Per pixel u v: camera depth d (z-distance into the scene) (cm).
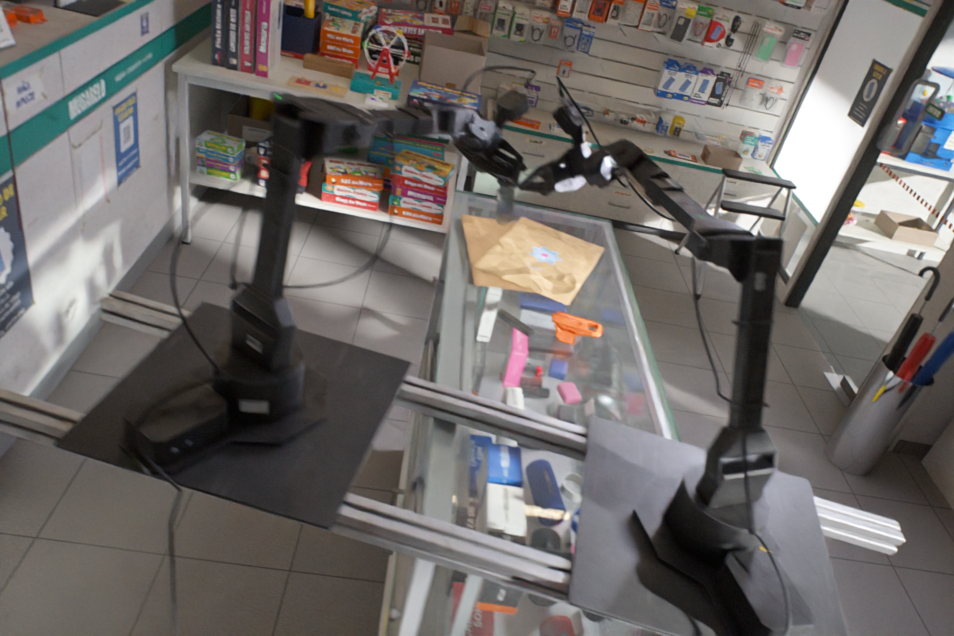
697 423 304.9
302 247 350.8
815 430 319.3
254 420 105.2
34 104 200.8
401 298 333.3
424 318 324.2
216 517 216.8
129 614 187.3
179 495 92.0
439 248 379.8
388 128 102.1
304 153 90.7
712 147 431.7
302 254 345.6
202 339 119.0
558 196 431.6
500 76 429.6
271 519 220.3
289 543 214.9
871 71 371.1
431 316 220.9
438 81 327.3
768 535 109.3
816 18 413.0
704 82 420.7
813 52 425.2
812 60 426.8
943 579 261.6
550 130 414.3
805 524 114.3
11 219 199.1
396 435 260.3
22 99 194.5
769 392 335.9
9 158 193.4
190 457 97.7
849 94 387.8
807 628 91.8
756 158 446.1
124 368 258.8
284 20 315.4
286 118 90.1
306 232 363.1
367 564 214.7
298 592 202.7
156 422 95.4
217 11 283.1
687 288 403.4
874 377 284.2
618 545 102.4
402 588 155.0
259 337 101.8
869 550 265.5
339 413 111.7
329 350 123.6
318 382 115.1
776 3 408.4
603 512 106.9
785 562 106.8
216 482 96.4
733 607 95.5
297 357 107.6
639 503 108.7
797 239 414.6
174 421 96.2
